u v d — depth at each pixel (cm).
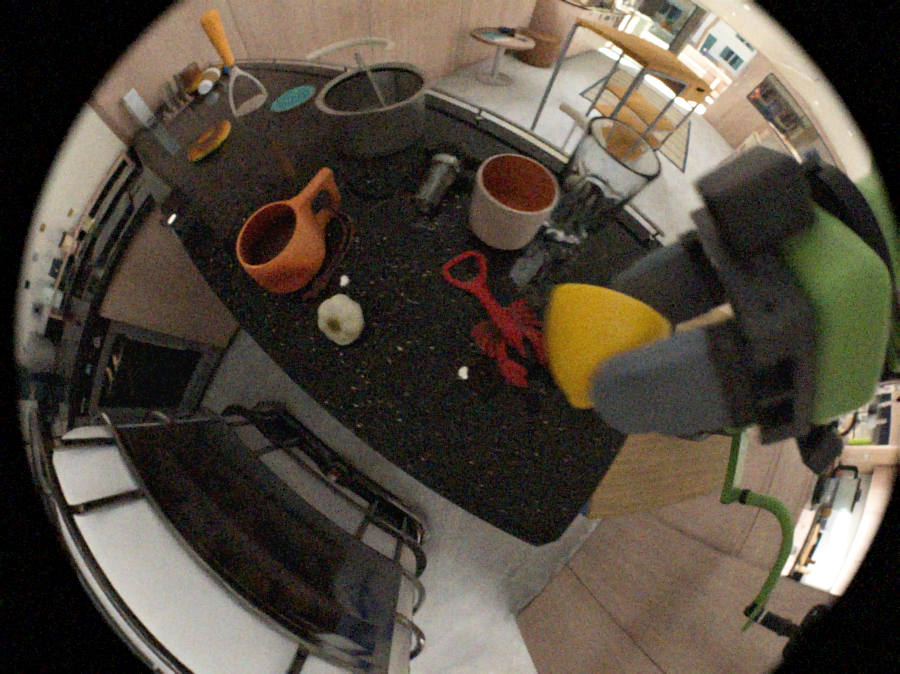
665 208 162.2
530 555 117.8
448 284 29.0
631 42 61.2
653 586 64.8
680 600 49.2
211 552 25.7
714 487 45.3
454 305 28.7
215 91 30.9
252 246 23.1
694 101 87.0
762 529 41.7
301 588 34.7
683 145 188.1
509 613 110.4
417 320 28.1
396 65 24.1
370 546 69.9
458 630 105.5
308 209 23.2
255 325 26.0
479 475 26.5
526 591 113.9
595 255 31.7
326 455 106.7
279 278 22.4
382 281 28.3
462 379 27.8
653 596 60.7
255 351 117.8
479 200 23.9
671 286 10.7
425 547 113.6
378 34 84.9
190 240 26.0
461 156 27.7
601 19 132.5
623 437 28.7
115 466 18.9
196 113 29.4
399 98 30.3
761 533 41.1
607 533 111.9
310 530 54.7
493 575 114.2
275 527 46.2
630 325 9.4
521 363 28.6
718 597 36.7
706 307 10.1
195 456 42.4
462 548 115.4
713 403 6.3
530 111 161.5
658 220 158.5
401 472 118.4
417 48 114.7
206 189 27.3
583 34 149.2
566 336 11.0
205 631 11.5
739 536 49.6
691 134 200.3
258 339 25.8
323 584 39.9
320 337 26.8
